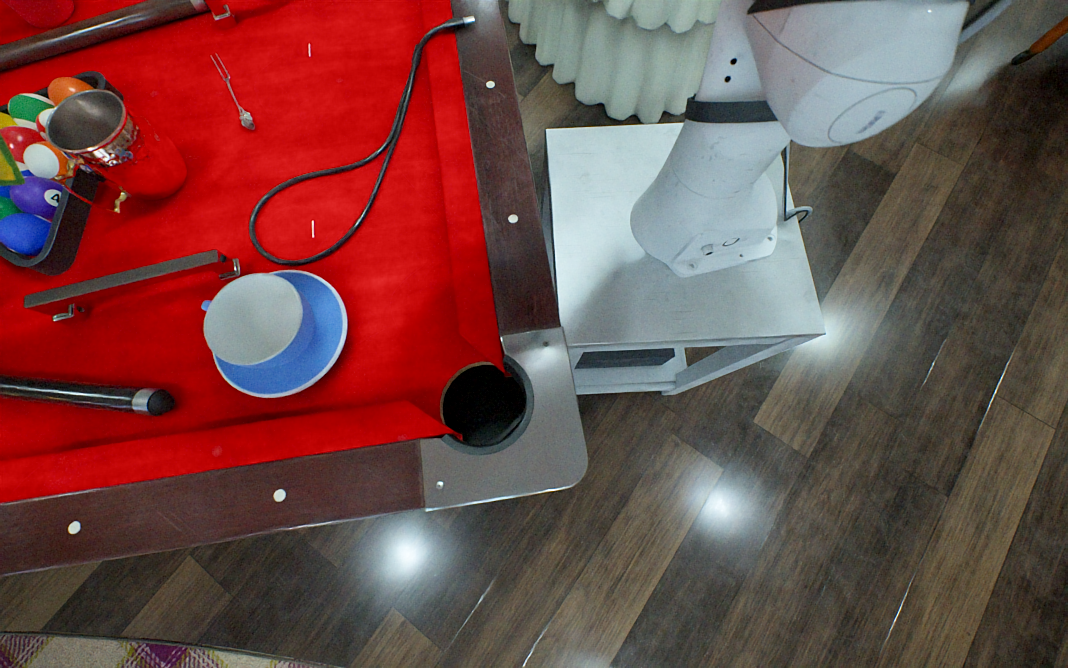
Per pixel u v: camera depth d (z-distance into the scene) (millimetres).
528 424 403
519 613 1062
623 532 1110
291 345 404
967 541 1092
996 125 1448
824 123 294
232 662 1037
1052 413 1178
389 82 572
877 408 1189
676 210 537
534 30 1517
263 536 1121
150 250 506
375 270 495
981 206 1362
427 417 408
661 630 1047
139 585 1092
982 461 1146
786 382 1214
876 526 1105
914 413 1184
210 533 383
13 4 571
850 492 1129
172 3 586
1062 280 1288
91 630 1065
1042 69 1512
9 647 1053
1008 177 1391
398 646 1046
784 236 633
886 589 1065
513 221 466
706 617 1053
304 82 574
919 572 1074
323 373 437
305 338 421
